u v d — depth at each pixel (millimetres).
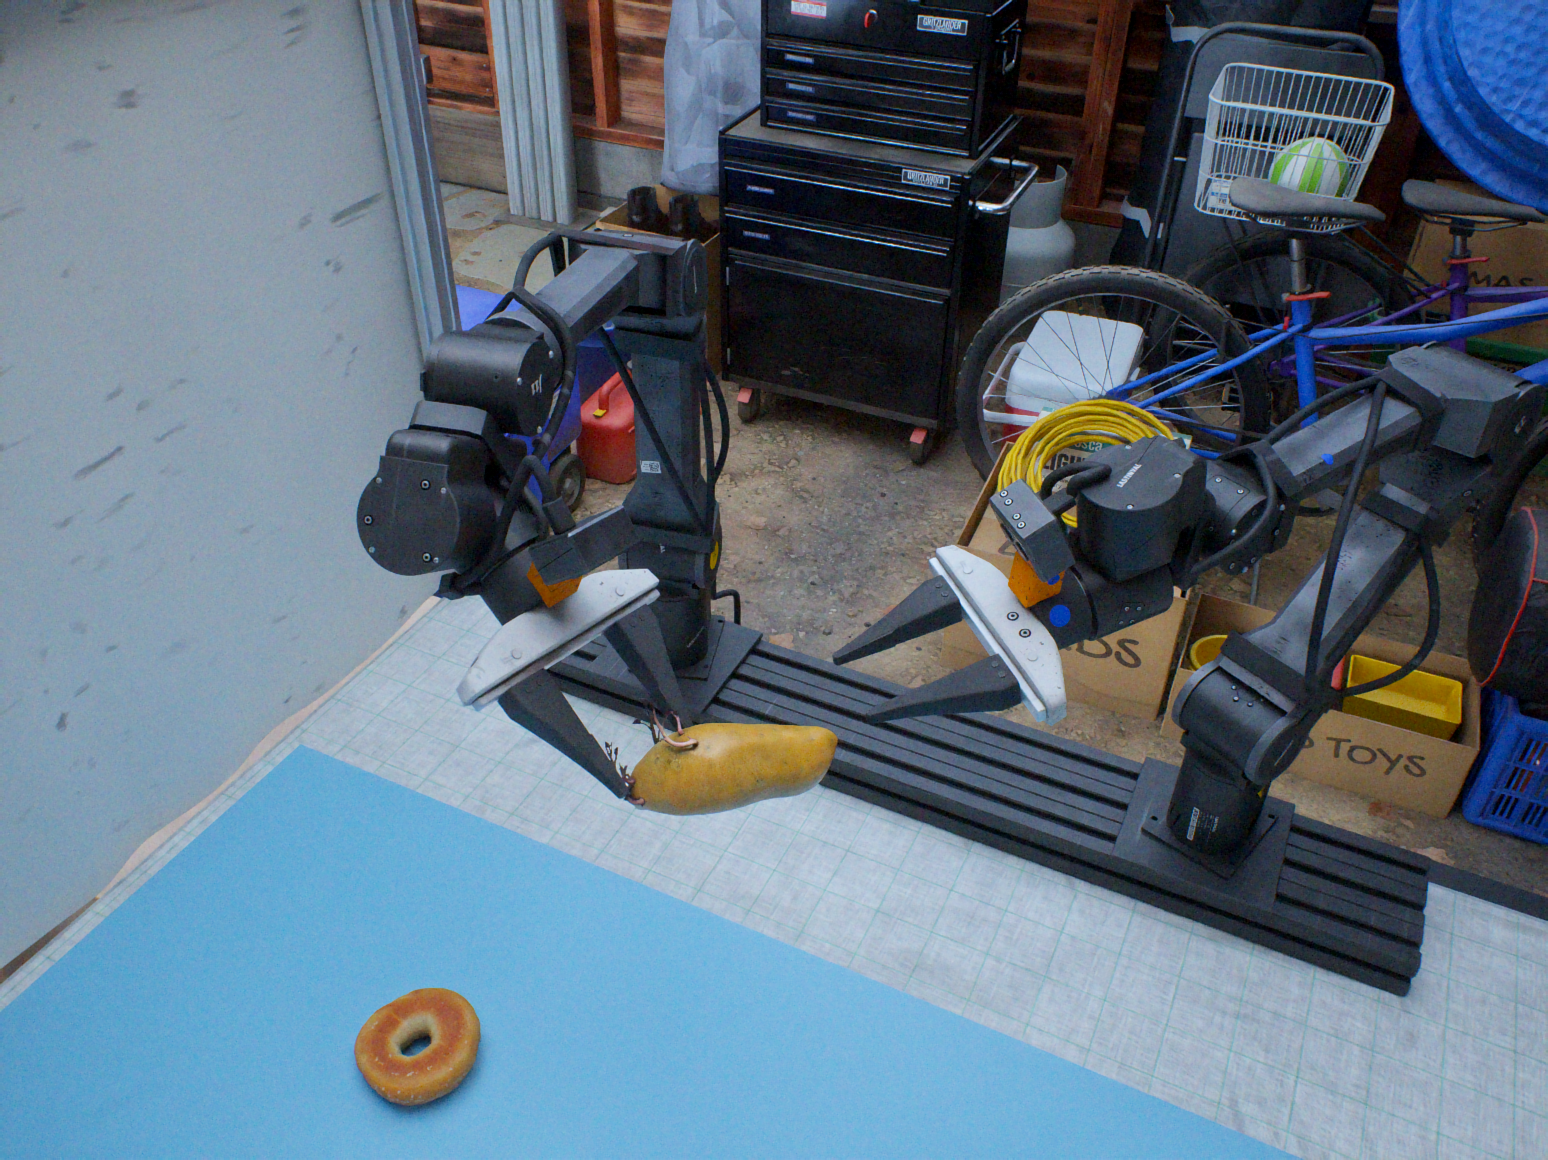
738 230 3009
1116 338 3003
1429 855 2199
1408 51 2991
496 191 4636
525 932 1029
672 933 1030
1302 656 960
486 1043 950
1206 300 2488
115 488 964
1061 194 3551
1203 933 1039
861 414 3383
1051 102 3750
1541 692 2052
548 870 1080
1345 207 2306
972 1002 984
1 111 811
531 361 714
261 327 1048
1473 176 2964
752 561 2854
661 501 1114
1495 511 2478
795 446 3241
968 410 2799
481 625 1340
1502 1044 963
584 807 1138
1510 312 2316
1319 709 956
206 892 1058
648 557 1142
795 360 3144
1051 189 3508
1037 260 3564
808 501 3049
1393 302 2784
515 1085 923
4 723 933
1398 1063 949
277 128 1010
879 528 2967
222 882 1066
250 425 1068
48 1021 962
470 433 692
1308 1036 965
